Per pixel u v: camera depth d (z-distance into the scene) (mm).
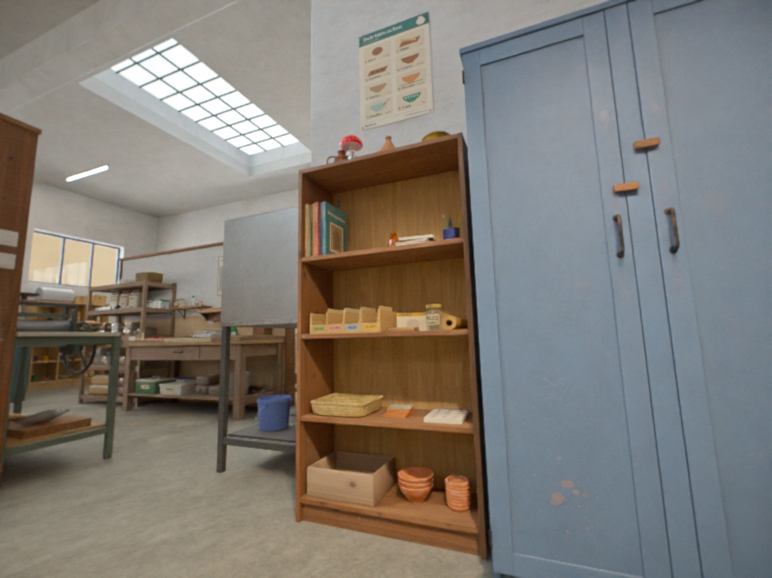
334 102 2130
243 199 7966
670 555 919
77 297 7070
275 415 2265
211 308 4544
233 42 3768
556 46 1181
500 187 1197
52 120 4999
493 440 1108
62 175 6626
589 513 999
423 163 1694
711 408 926
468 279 1393
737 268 939
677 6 1057
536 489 1054
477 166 1228
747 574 865
